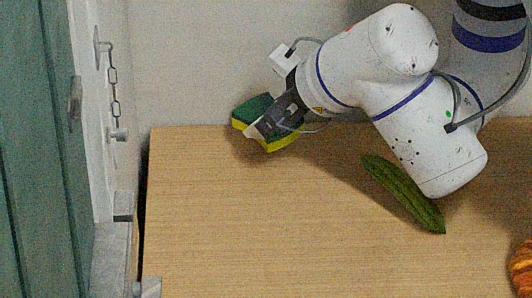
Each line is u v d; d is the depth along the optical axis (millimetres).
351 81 1963
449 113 1967
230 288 2013
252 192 2157
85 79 1559
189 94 2257
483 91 2012
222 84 2245
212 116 2285
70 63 1500
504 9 1949
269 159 2210
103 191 1661
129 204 1700
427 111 1952
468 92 1999
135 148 2233
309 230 2095
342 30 2184
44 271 1284
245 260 2053
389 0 2151
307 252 2062
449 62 2042
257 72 2232
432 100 1957
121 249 1646
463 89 1997
